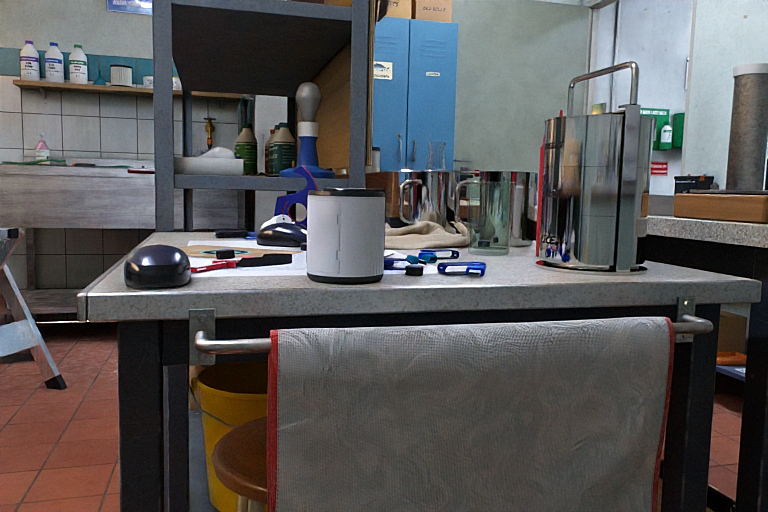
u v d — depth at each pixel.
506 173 1.048
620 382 0.612
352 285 0.608
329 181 1.332
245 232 1.107
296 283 0.613
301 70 1.884
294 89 2.260
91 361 2.960
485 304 0.627
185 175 1.256
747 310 3.063
